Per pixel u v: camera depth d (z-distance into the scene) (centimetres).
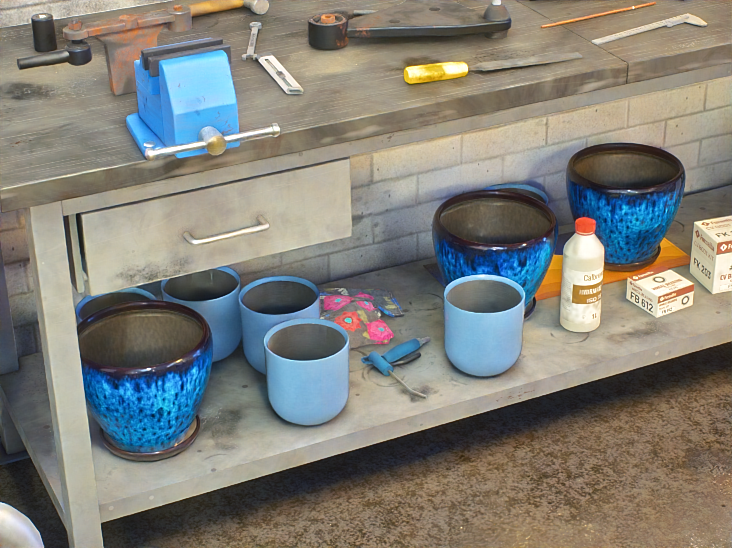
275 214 254.7
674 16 287.4
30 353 324.2
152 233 246.1
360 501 303.1
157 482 276.2
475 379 304.4
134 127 241.3
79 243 251.7
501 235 331.0
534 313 326.8
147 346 292.4
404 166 345.2
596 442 319.5
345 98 254.7
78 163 233.6
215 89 226.3
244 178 250.1
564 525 295.5
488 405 301.1
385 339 316.3
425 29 274.6
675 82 279.8
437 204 353.8
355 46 276.3
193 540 293.3
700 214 366.7
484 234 331.2
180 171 237.8
